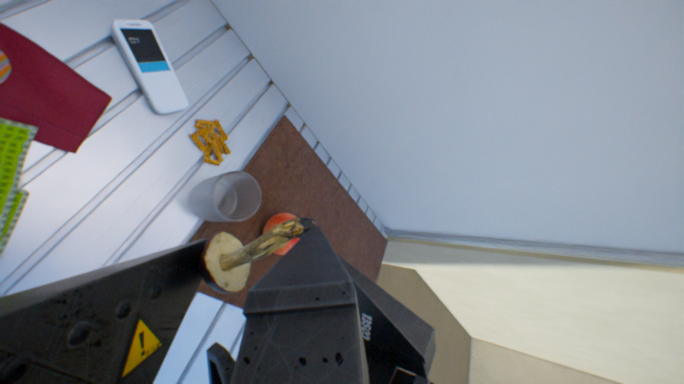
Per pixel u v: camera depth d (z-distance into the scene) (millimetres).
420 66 382
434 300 3615
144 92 333
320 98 509
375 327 174
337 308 53
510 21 299
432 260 1814
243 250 136
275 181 506
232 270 143
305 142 581
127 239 320
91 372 78
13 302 68
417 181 611
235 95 449
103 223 302
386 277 2464
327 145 627
